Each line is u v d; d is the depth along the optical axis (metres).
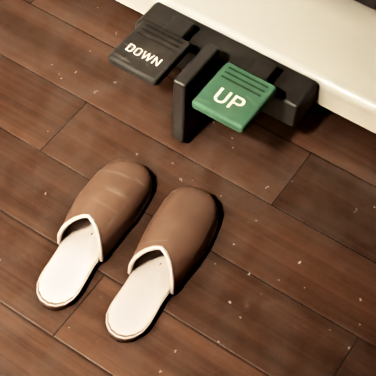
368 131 1.634
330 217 1.538
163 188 1.563
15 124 1.629
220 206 1.546
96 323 1.430
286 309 1.448
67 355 1.401
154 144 1.611
